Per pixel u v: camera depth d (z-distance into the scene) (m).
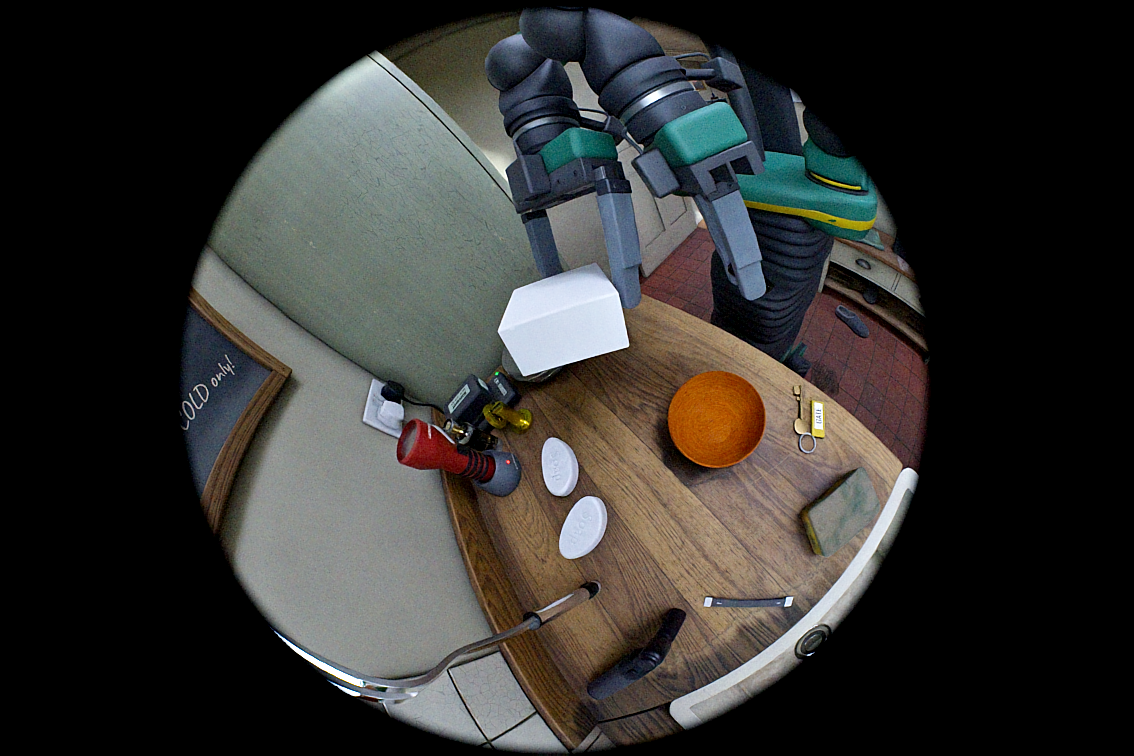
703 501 0.229
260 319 0.203
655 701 0.088
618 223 0.144
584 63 0.065
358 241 0.299
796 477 0.171
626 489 0.292
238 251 0.134
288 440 0.178
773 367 0.247
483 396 0.453
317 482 0.186
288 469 0.156
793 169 0.176
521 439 0.439
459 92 0.600
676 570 0.200
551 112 0.108
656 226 1.541
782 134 0.170
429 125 0.230
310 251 0.250
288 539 0.103
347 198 0.240
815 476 0.154
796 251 0.293
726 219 0.114
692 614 0.156
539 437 0.419
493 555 0.322
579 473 0.342
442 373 0.545
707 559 0.188
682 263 1.636
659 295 1.606
